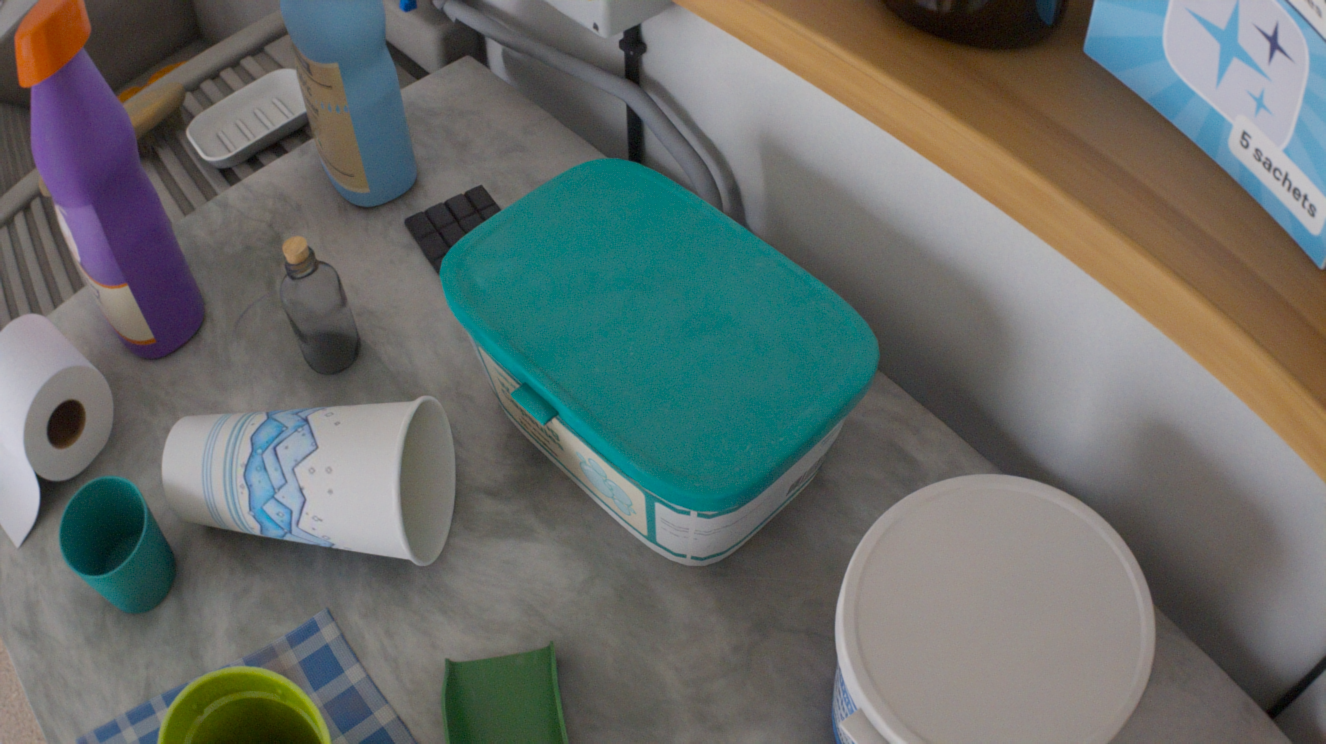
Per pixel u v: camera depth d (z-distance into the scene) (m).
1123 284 0.237
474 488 0.599
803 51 0.283
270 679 0.440
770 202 0.696
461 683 0.525
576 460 0.561
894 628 0.419
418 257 0.709
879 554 0.440
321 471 0.518
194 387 0.646
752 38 0.297
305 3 0.604
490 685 0.527
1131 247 0.230
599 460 0.527
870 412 0.627
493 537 0.580
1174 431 0.507
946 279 0.598
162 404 0.638
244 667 0.441
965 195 0.546
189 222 0.741
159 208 0.597
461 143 0.781
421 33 0.859
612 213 0.585
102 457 0.612
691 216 0.583
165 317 0.636
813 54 0.281
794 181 0.662
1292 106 0.209
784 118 0.632
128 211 0.568
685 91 0.698
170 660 0.529
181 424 0.554
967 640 0.414
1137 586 0.424
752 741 0.508
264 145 0.857
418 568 0.569
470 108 0.807
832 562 0.568
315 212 0.740
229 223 0.738
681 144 0.698
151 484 0.600
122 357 0.663
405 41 0.896
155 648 0.533
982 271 0.569
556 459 0.594
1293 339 0.211
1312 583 0.458
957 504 0.454
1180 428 0.502
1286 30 0.195
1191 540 0.536
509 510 0.591
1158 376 0.498
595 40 0.748
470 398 0.637
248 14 1.180
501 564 0.570
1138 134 0.253
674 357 0.523
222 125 0.885
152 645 0.534
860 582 0.432
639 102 0.702
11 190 0.854
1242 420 0.460
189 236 0.732
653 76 0.718
